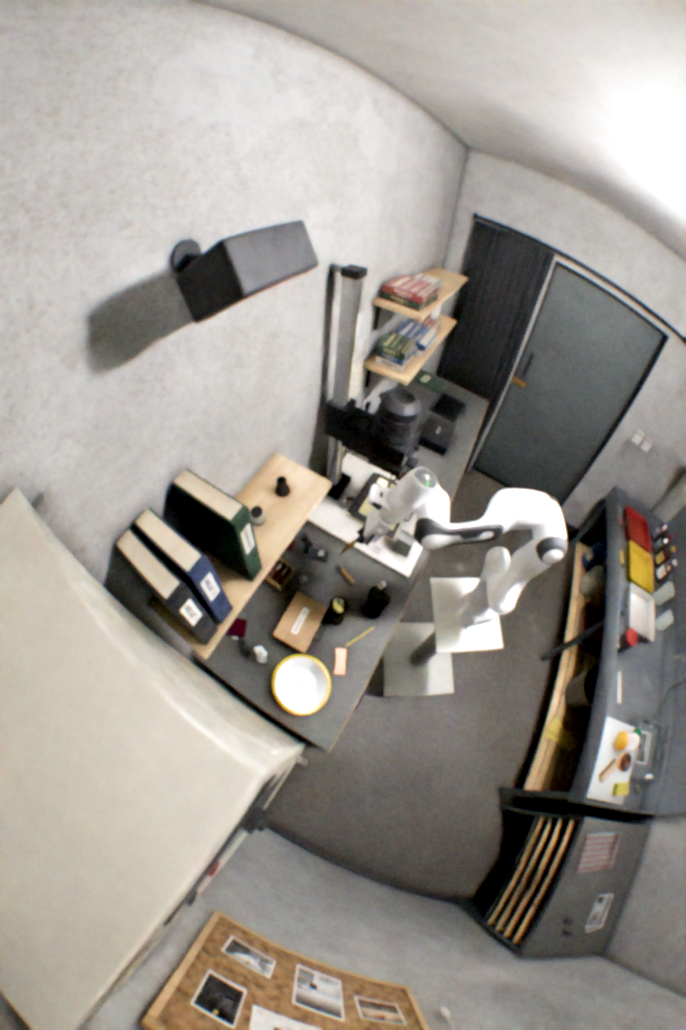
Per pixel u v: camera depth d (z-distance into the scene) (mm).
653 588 1648
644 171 360
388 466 1301
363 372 1616
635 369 1686
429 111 730
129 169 260
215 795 199
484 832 1409
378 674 2048
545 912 538
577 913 485
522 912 656
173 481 757
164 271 454
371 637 1304
